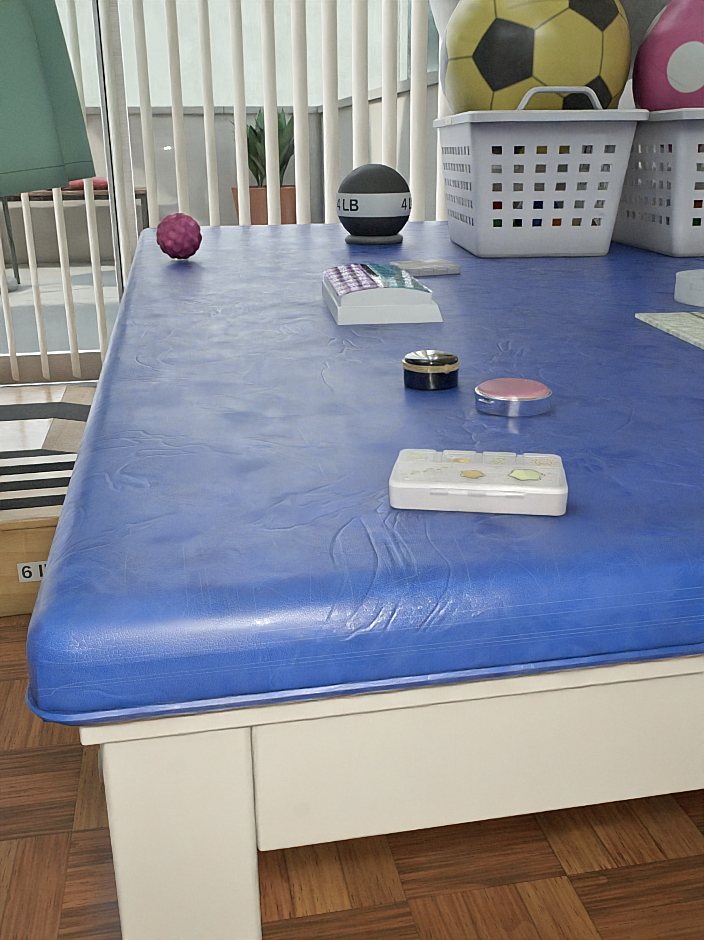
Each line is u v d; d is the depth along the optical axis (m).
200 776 0.440
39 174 1.582
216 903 0.465
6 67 1.517
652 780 0.495
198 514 0.482
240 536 0.454
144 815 0.441
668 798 0.957
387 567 0.419
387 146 2.533
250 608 0.396
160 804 0.440
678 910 0.816
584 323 0.984
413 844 0.897
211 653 0.392
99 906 0.827
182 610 0.392
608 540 0.444
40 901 0.833
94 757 1.031
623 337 0.911
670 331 0.924
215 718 0.423
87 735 0.413
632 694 0.474
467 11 1.526
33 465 1.526
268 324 0.996
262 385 0.742
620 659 0.430
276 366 0.805
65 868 0.871
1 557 1.317
